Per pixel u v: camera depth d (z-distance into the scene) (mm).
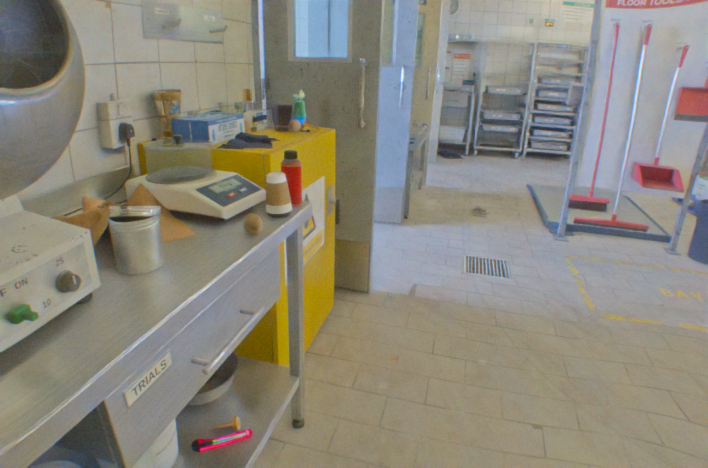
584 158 2895
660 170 2746
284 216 1028
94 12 1050
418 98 4187
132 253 713
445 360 1758
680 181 2595
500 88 5708
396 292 2279
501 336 1930
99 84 1114
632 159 2804
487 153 6364
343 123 1968
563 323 2040
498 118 5853
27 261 511
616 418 1435
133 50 1217
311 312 1717
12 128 400
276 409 1197
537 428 1412
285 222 999
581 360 1766
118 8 1126
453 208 3735
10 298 490
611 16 2544
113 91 1169
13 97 396
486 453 1316
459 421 1448
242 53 1822
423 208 3706
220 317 772
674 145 2691
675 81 2496
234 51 1759
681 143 2673
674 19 2462
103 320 594
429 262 2652
